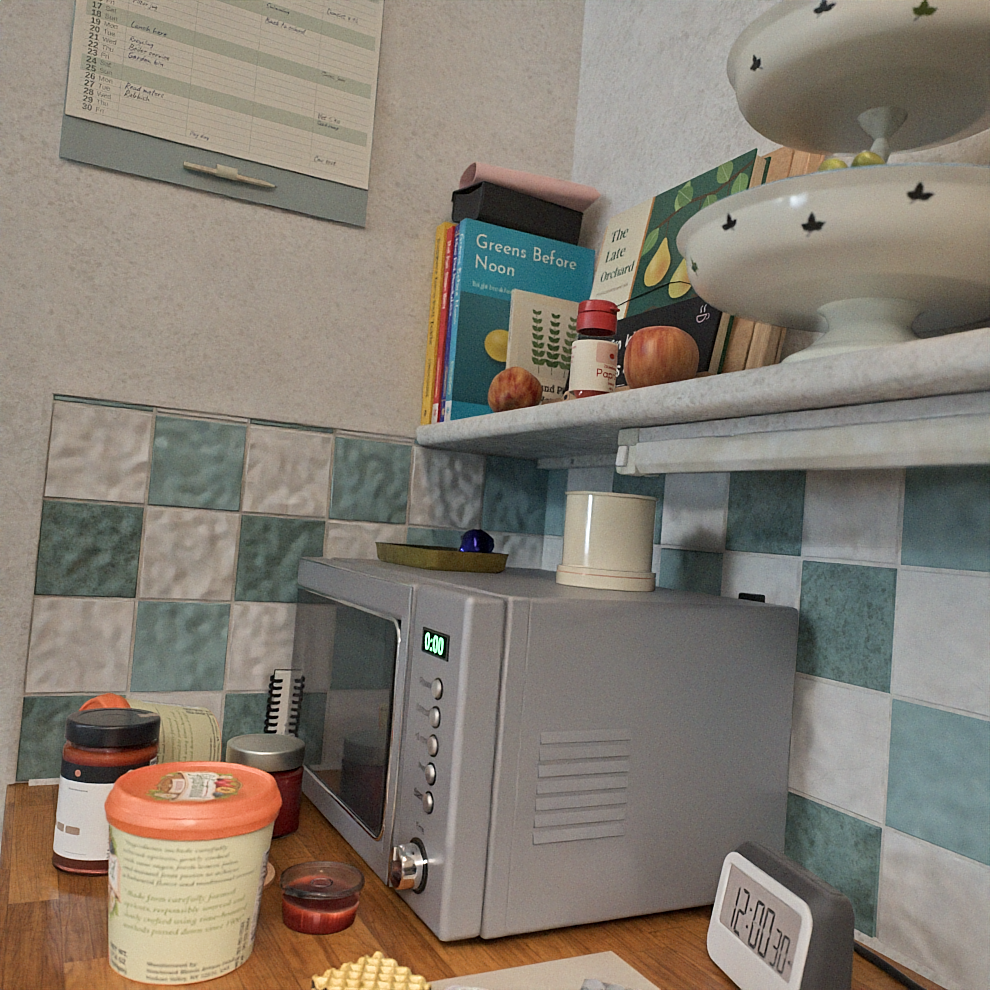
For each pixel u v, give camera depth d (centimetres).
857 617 75.0
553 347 112.8
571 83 125.2
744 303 62.2
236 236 104.5
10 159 94.0
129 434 98.6
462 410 108.1
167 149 100.5
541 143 123.0
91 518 96.8
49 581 94.9
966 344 46.9
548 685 66.1
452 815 62.7
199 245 102.6
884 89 57.5
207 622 102.3
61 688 95.5
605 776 68.3
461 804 62.9
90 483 96.8
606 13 120.9
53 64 95.9
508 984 60.2
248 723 104.3
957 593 67.2
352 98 110.0
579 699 67.3
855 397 55.7
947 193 48.4
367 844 75.2
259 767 82.2
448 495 115.9
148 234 100.1
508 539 119.8
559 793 66.5
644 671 70.0
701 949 67.8
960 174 48.0
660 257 95.6
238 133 103.8
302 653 98.9
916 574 70.5
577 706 67.2
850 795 74.1
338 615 88.9
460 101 117.5
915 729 69.3
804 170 82.3
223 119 103.0
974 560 66.2
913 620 70.3
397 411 113.5
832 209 50.3
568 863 66.8
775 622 76.1
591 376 82.7
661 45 108.9
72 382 96.6
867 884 71.9
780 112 62.2
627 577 81.7
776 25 56.7
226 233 104.0
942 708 67.7
